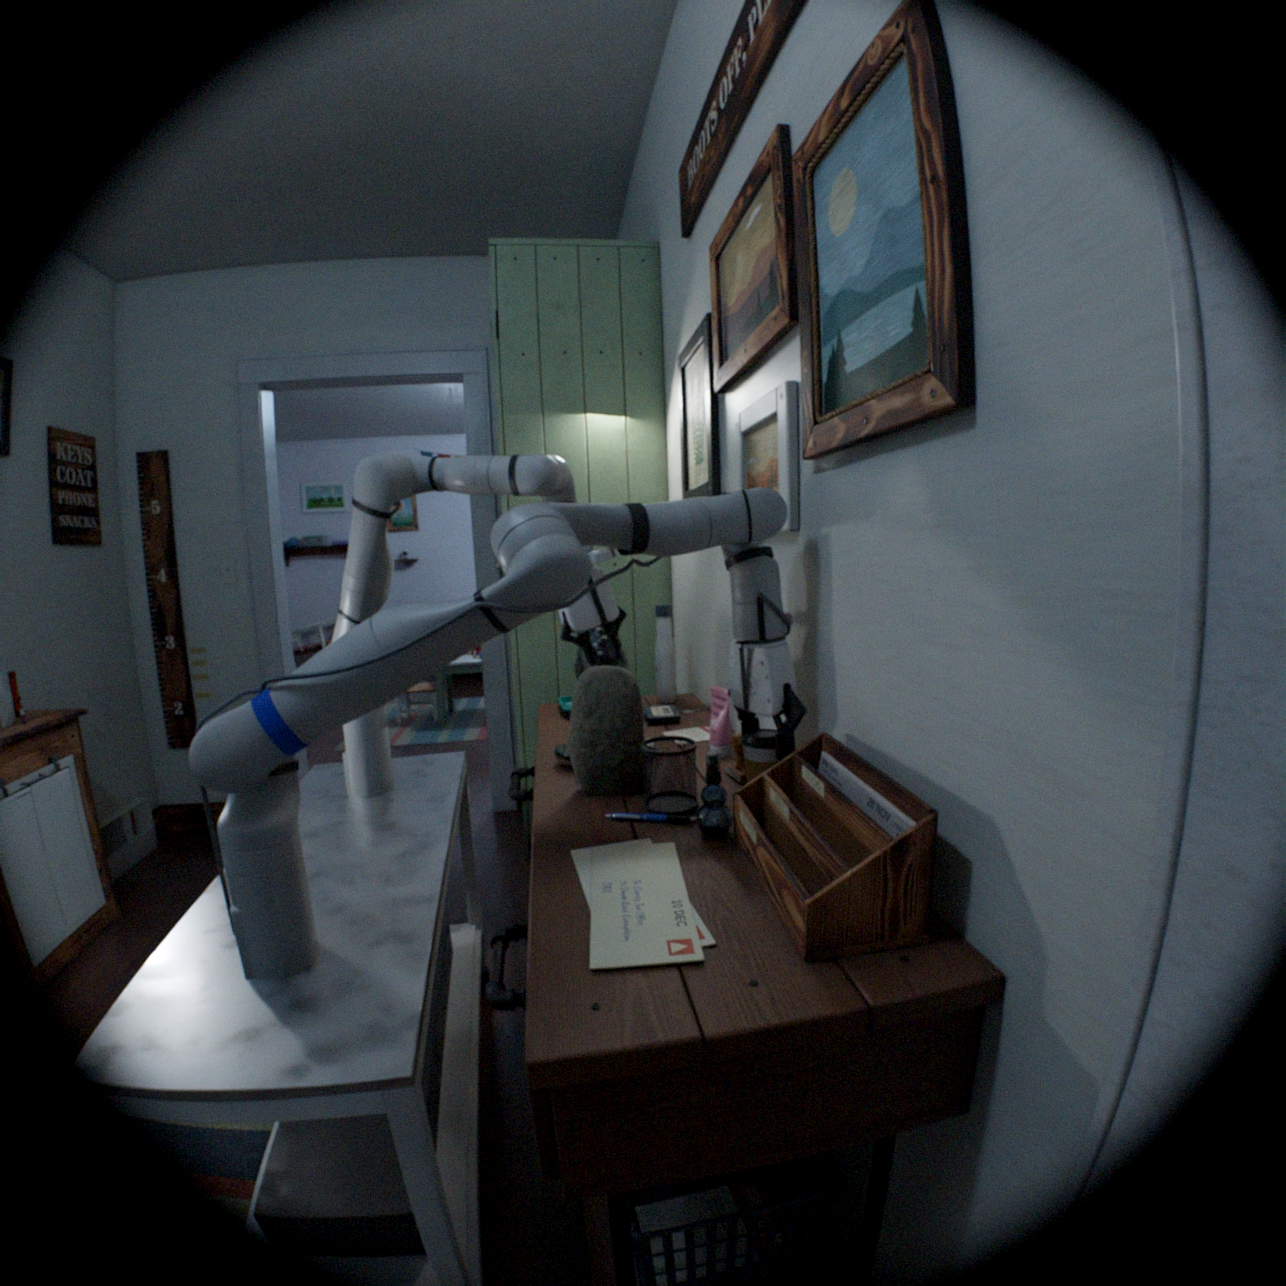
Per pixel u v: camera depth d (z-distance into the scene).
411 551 6.616
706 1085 0.493
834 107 0.651
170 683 2.660
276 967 0.697
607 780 0.957
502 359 1.710
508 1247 0.952
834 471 0.791
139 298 2.446
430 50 1.426
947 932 0.576
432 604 0.669
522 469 1.034
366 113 1.654
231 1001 0.652
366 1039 0.606
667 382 1.758
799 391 0.879
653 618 1.869
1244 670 0.291
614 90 1.661
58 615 2.130
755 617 0.845
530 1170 1.123
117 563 2.523
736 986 0.523
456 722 4.694
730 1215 0.665
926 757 0.627
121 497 2.544
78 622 2.249
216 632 2.687
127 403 2.498
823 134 0.686
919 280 0.561
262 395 2.609
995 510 0.505
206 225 2.123
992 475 0.505
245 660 2.723
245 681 2.734
